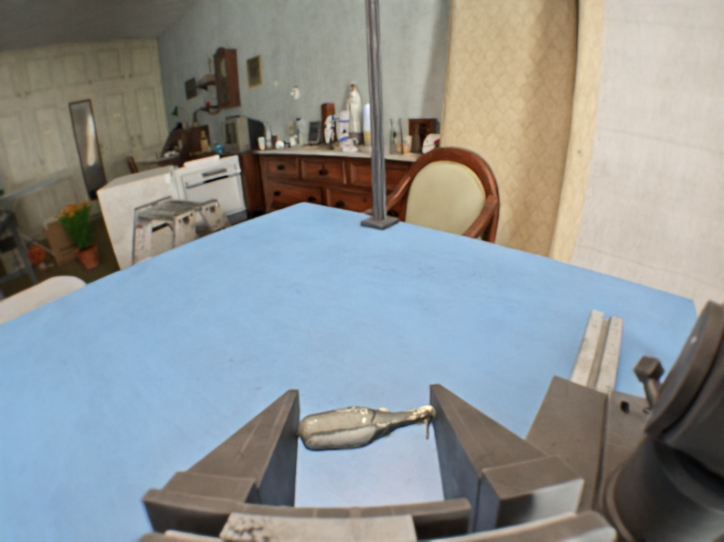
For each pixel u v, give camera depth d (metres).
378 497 0.213
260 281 0.517
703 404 0.071
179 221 1.150
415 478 0.226
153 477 0.214
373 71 0.575
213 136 3.995
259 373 0.334
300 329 0.403
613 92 0.944
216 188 2.681
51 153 3.525
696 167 0.805
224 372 0.334
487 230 1.250
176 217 1.146
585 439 0.190
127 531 0.169
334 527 0.059
